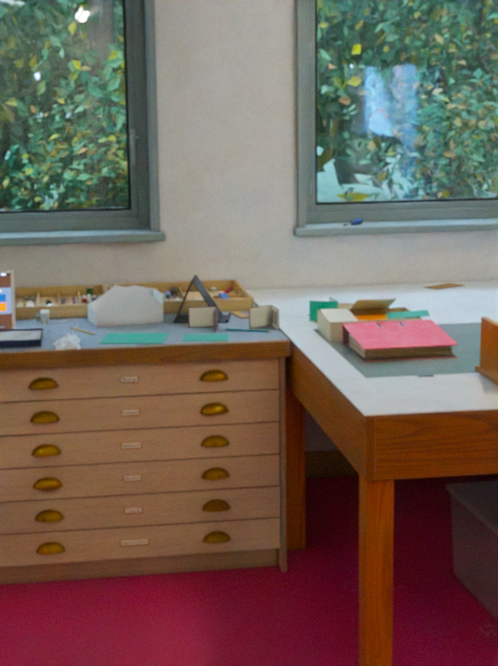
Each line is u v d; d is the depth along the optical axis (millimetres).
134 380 4551
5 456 4533
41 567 4697
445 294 5499
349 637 4206
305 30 5638
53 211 5646
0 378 4478
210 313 4829
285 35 5510
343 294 5533
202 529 4694
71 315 5066
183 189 5568
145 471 4620
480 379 3952
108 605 4487
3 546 4593
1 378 4479
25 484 4563
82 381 4524
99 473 4596
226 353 4549
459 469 3631
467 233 5799
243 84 5522
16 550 4603
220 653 4101
